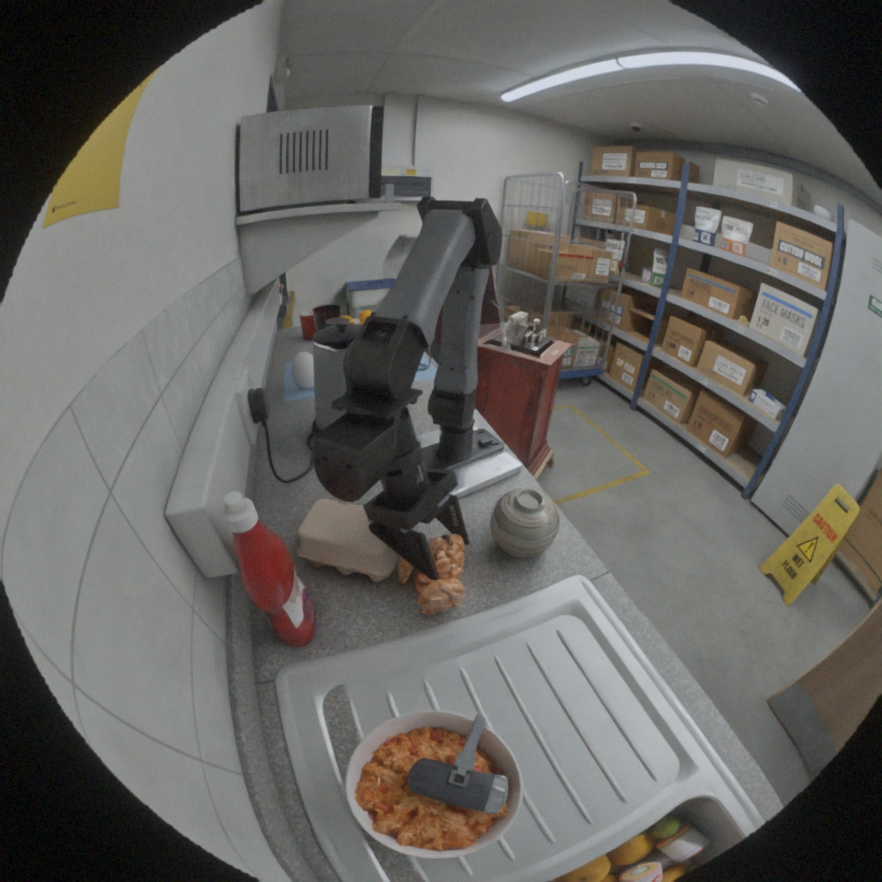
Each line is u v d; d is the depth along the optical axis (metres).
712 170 1.915
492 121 2.208
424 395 0.910
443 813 0.201
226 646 0.306
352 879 0.143
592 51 0.955
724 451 2.149
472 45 1.073
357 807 0.200
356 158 0.700
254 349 0.629
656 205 2.552
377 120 0.658
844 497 1.110
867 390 1.079
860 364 1.096
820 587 1.342
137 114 0.115
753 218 1.784
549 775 0.274
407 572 0.444
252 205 0.666
